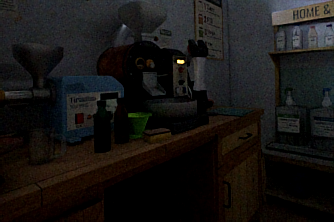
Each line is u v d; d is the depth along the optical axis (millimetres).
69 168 554
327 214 1641
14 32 979
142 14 1049
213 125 1014
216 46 2347
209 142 1077
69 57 1162
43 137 873
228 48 2583
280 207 1744
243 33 2470
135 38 1148
